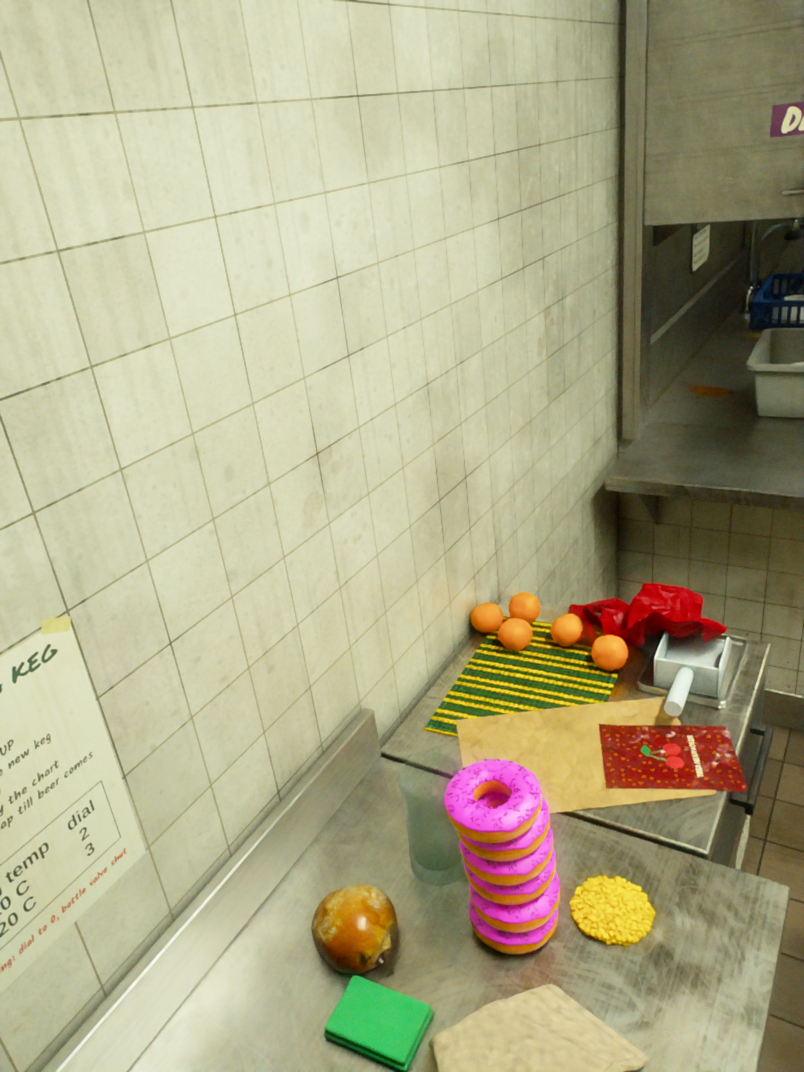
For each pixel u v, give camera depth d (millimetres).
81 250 721
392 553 1262
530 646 1484
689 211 1886
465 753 1256
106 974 865
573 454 1934
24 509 707
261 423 958
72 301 720
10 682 715
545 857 900
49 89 676
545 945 957
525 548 1748
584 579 2146
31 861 760
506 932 940
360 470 1153
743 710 1275
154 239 788
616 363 2130
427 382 1284
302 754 1124
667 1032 854
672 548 2305
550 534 1872
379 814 1167
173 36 776
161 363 816
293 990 942
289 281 967
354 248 1070
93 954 845
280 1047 886
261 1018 917
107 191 736
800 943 1782
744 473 1919
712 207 1859
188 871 954
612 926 952
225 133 849
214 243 856
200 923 951
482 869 897
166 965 911
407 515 1287
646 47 1788
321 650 1130
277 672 1050
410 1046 855
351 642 1194
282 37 903
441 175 1236
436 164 1219
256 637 1003
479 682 1407
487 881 902
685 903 986
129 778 855
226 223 867
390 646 1297
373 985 919
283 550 1026
